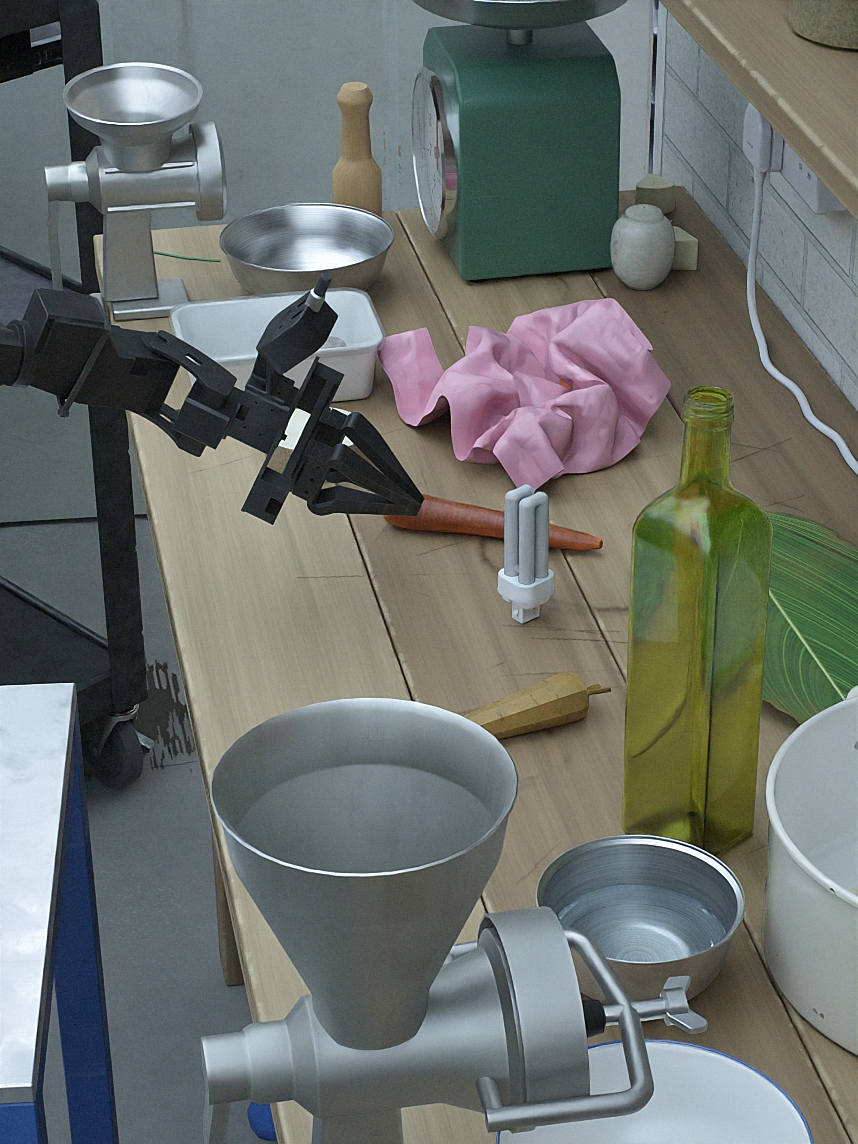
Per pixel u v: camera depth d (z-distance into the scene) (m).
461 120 2.272
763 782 1.654
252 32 3.436
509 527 1.794
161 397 1.788
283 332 1.713
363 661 1.787
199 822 3.118
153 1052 2.751
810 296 2.218
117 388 1.763
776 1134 1.308
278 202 3.562
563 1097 1.171
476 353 2.090
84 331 1.719
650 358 2.045
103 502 2.924
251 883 1.110
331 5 3.428
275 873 1.090
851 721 1.541
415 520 1.934
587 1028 1.215
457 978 1.197
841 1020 1.414
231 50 3.445
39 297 1.717
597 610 1.844
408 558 1.913
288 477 1.740
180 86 2.263
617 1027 1.446
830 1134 1.368
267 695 1.751
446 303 2.317
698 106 2.493
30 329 1.722
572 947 1.272
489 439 2.012
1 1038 1.659
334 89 3.488
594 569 1.896
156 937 2.924
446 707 1.735
